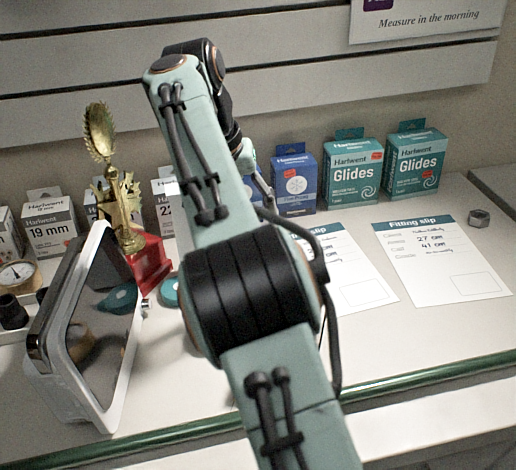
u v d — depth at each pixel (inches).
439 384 23.19
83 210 32.96
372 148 32.40
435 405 22.34
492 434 21.52
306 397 9.00
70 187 31.78
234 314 9.24
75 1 25.02
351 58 30.10
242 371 9.16
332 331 10.37
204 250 10.12
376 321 26.41
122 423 22.30
